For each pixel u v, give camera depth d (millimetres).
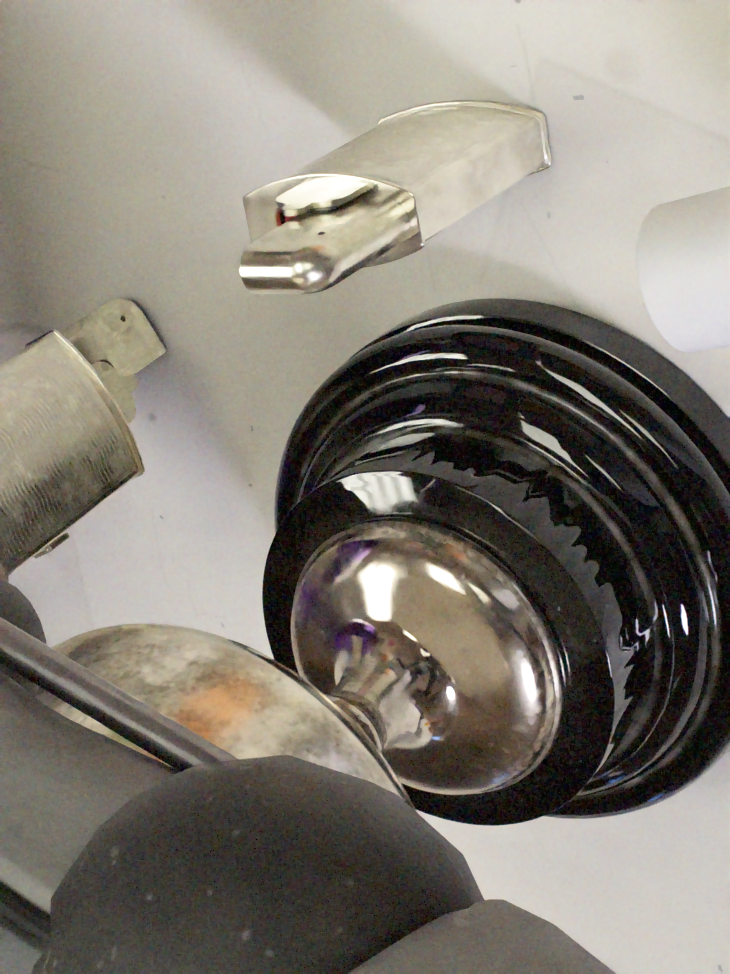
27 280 452
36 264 449
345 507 374
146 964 91
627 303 378
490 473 364
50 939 95
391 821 97
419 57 379
